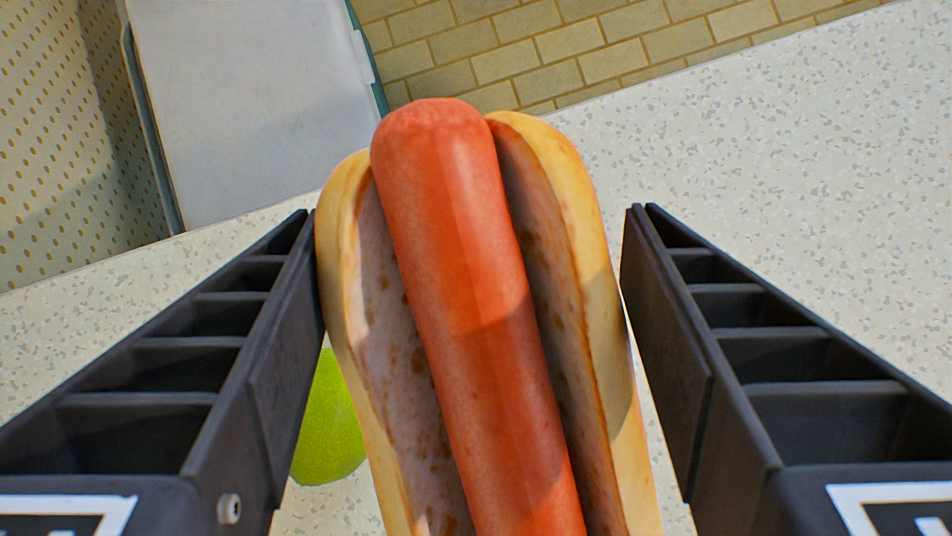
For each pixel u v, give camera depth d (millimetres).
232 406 80
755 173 406
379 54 1205
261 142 854
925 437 78
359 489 407
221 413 77
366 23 1211
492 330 108
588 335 112
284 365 98
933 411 77
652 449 398
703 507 88
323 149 848
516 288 110
